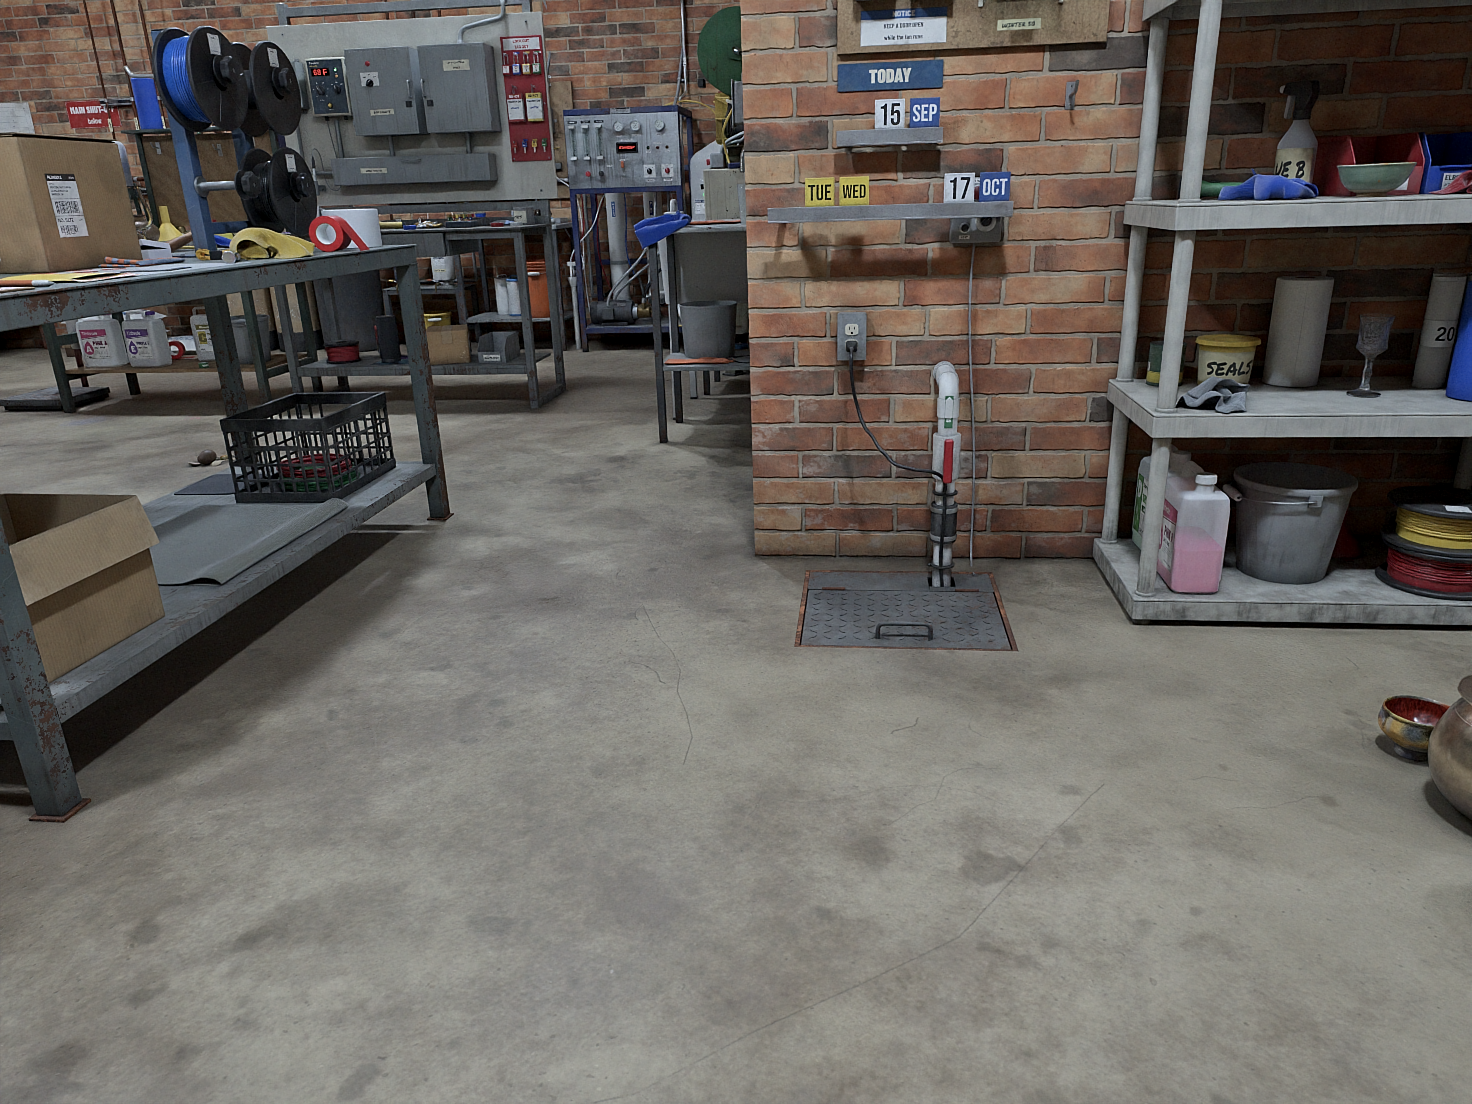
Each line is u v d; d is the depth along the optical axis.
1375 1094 1.141
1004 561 2.792
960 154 2.471
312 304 7.246
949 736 1.913
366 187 5.205
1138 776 1.765
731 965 1.362
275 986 1.351
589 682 2.171
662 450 4.130
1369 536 2.670
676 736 1.943
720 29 3.790
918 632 2.367
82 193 2.269
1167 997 1.286
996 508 2.760
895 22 2.376
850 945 1.392
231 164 5.292
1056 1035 1.234
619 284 7.032
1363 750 1.822
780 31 2.426
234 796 1.792
